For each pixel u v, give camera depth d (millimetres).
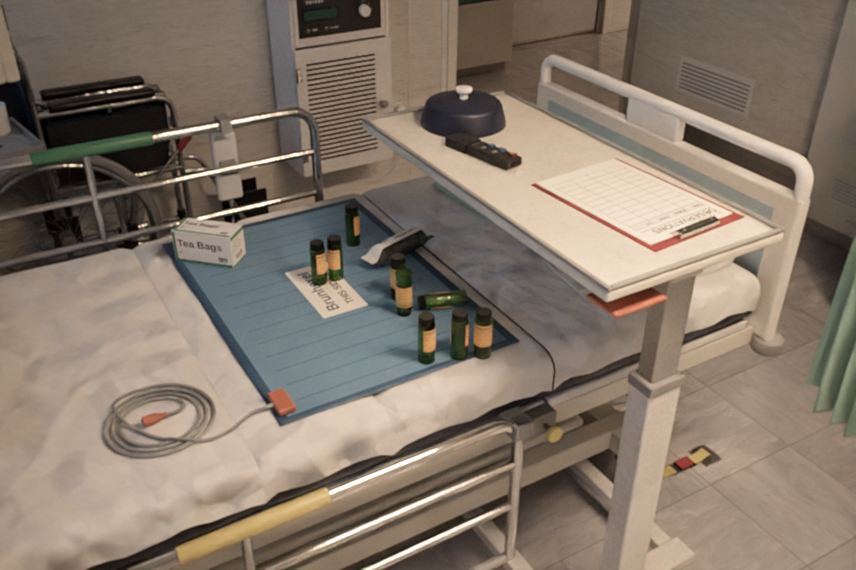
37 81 2765
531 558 2030
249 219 2102
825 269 3199
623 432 1636
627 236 1453
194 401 1488
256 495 1396
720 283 1854
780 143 3446
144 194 2799
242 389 1529
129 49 2864
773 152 1803
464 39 4992
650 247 1419
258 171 3317
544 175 1673
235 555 1454
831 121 3160
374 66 3093
